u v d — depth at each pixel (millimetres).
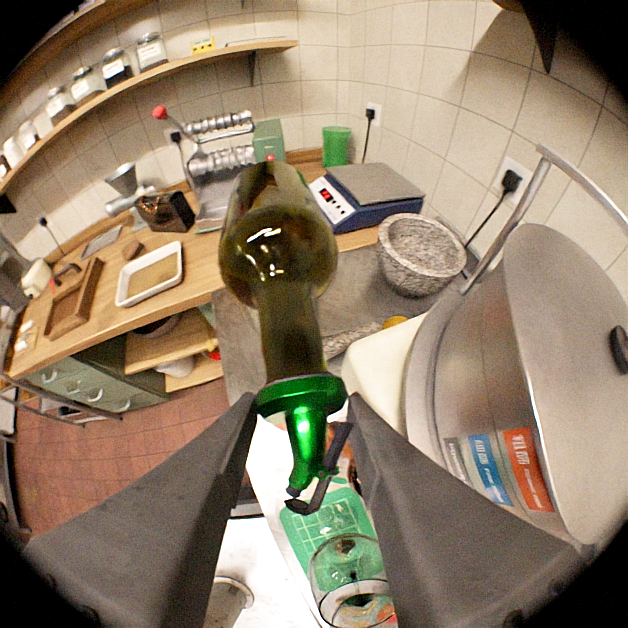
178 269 528
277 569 282
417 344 232
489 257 201
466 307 188
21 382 399
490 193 360
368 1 238
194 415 1099
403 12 207
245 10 267
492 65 167
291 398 71
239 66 456
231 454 53
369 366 255
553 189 212
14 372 343
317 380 75
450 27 162
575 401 61
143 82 310
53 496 567
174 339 845
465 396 138
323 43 442
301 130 748
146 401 968
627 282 109
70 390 615
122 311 472
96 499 700
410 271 365
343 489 277
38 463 675
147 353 810
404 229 466
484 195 378
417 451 52
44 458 727
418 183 571
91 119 353
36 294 512
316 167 829
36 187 371
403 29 258
